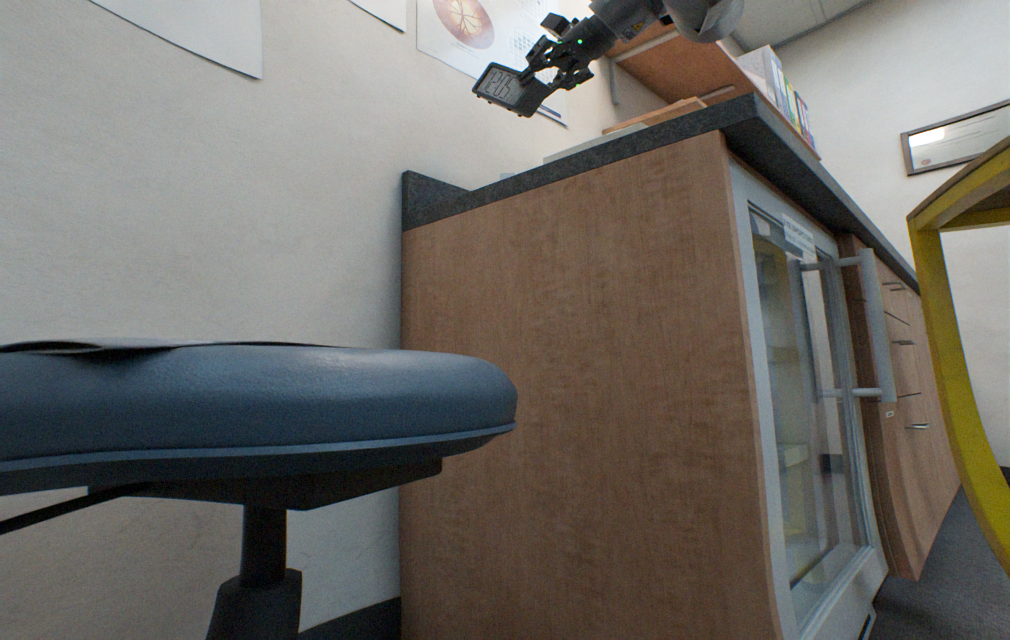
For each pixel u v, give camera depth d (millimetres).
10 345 249
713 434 533
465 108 1091
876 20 2443
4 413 213
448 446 297
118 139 634
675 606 532
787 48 2662
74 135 609
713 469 528
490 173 1116
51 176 588
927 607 980
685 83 1727
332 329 801
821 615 600
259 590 340
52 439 212
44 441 212
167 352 236
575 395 645
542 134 1274
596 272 649
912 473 1056
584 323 650
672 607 534
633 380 598
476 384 309
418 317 862
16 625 545
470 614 709
